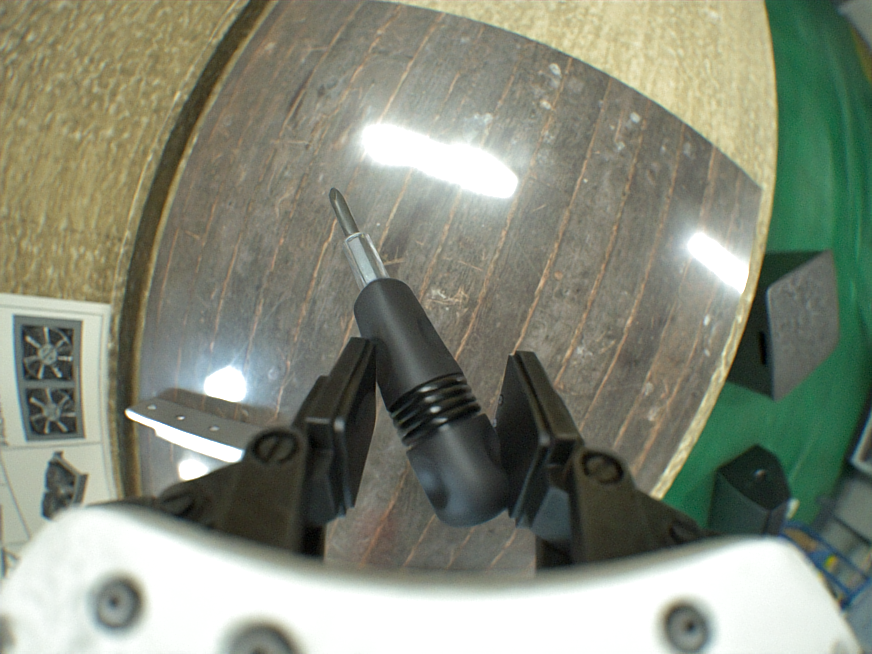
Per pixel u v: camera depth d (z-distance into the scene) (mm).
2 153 69
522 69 191
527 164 202
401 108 199
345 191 209
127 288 228
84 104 115
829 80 679
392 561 249
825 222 866
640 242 205
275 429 56
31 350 139
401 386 87
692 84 183
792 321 642
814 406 1004
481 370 222
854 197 806
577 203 204
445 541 243
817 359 651
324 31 190
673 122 189
